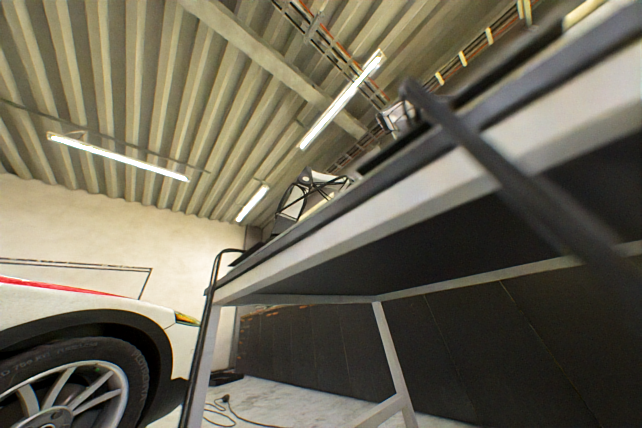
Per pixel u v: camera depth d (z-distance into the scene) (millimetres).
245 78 2357
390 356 1016
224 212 4924
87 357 783
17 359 652
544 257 678
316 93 2346
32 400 664
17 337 647
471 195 179
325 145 3437
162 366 1019
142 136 2934
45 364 687
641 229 486
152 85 2372
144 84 2355
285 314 2518
